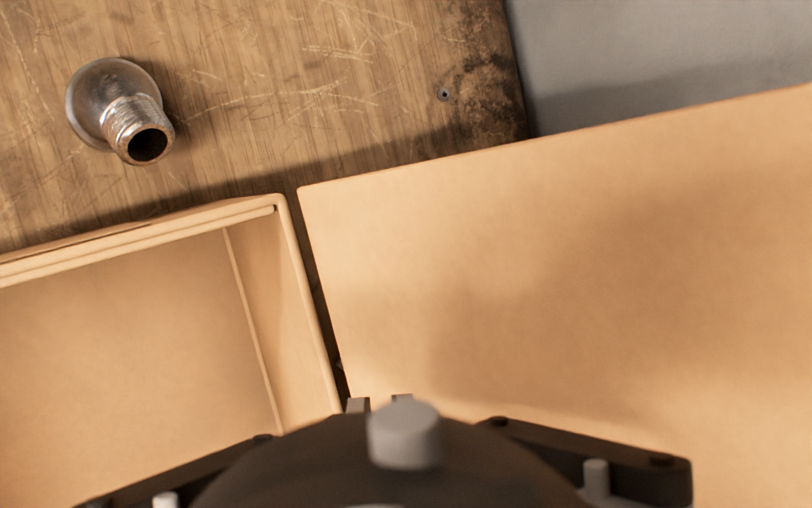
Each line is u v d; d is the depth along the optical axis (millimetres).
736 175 205
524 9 486
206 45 414
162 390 409
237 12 419
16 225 383
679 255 221
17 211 383
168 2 406
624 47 420
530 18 483
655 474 163
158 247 405
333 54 441
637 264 230
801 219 198
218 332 419
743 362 217
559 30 463
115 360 399
